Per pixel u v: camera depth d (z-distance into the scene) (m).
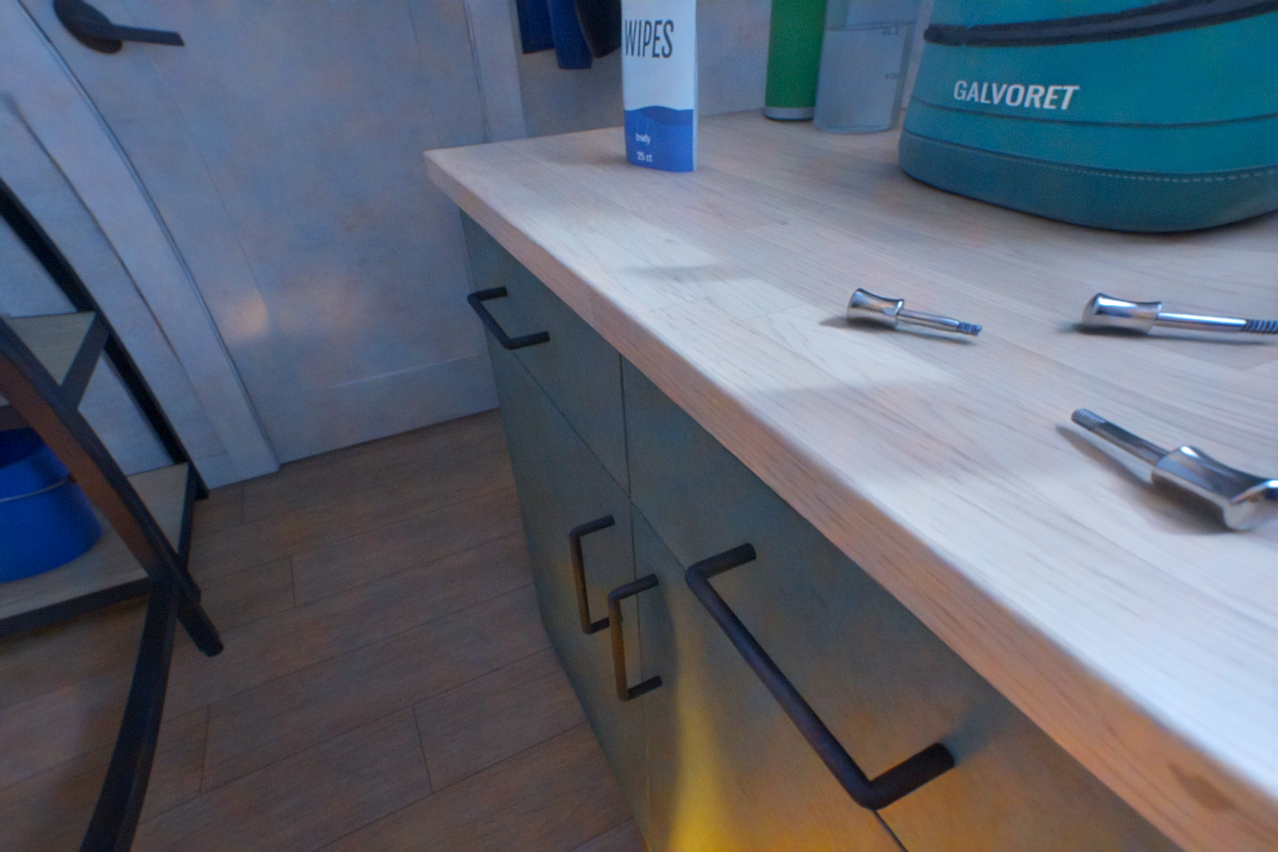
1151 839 0.190
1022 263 0.374
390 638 1.319
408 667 1.259
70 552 1.399
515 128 1.639
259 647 1.319
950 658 0.236
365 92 1.495
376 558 1.512
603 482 0.569
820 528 0.240
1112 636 0.165
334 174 1.547
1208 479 0.194
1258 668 0.158
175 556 1.374
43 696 1.268
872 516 0.211
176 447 1.668
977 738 0.236
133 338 1.535
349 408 1.829
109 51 1.310
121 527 1.110
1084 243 0.393
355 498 1.701
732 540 0.368
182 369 1.606
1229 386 0.256
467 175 0.630
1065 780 0.207
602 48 1.272
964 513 0.204
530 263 0.481
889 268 0.379
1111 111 0.380
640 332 0.336
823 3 0.721
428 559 1.500
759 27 1.019
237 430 1.715
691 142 0.590
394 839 1.006
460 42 1.517
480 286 0.798
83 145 1.345
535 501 0.899
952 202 0.479
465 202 0.617
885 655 0.270
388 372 1.836
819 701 0.332
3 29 1.265
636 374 0.425
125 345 1.536
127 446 1.643
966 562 0.187
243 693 1.233
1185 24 0.351
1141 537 0.192
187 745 1.157
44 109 1.311
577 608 0.848
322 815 1.042
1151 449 0.211
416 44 1.493
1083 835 0.209
